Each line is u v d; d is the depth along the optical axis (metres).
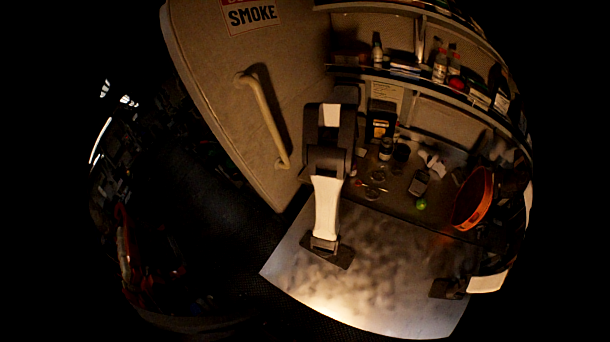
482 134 0.482
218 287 1.148
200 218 1.746
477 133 0.507
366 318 0.316
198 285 1.019
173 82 1.106
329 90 0.779
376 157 0.746
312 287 0.424
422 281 0.343
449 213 0.479
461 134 0.599
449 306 0.225
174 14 0.087
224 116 0.351
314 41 0.516
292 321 0.909
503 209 0.302
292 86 0.531
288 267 0.481
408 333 0.224
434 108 0.625
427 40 0.364
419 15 0.210
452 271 0.315
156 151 3.829
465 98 0.321
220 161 1.332
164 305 0.536
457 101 0.320
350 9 0.330
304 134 0.268
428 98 0.575
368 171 0.704
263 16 0.280
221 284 1.173
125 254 0.496
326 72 0.544
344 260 0.459
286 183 0.725
